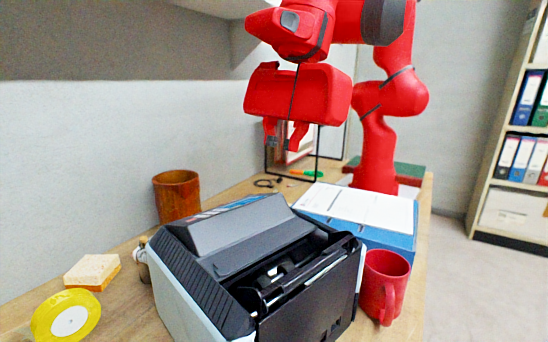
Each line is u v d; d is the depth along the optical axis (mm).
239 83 1021
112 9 593
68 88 549
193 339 350
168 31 721
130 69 652
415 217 697
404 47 787
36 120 514
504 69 2000
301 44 377
